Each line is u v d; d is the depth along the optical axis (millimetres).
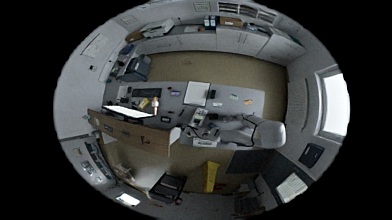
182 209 749
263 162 1621
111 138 1457
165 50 1628
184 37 1140
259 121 373
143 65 1601
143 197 1618
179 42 1315
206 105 994
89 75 700
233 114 967
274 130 233
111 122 741
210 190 915
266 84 1598
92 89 886
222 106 977
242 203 661
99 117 776
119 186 1686
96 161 1612
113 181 1763
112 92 1145
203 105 993
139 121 1052
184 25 992
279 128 228
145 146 697
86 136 1649
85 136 1601
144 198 1551
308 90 870
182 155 1811
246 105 951
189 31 986
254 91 936
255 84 1625
